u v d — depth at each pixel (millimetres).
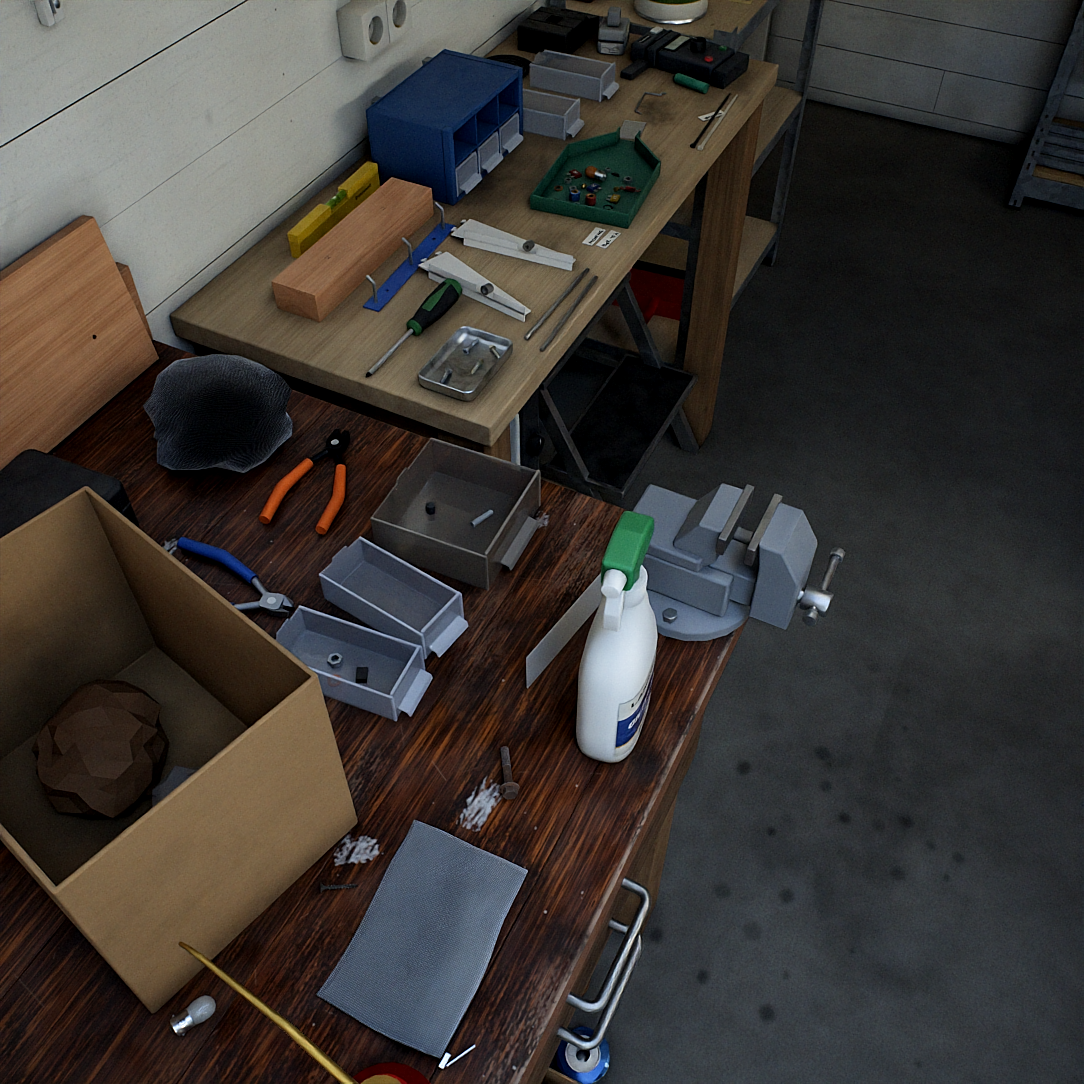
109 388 1323
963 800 1955
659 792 973
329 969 866
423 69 1671
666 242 2951
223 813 774
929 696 2104
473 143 1632
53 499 1115
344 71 1615
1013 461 2545
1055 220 3240
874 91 3624
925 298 2978
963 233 3194
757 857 1882
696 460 2549
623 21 1966
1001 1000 1719
